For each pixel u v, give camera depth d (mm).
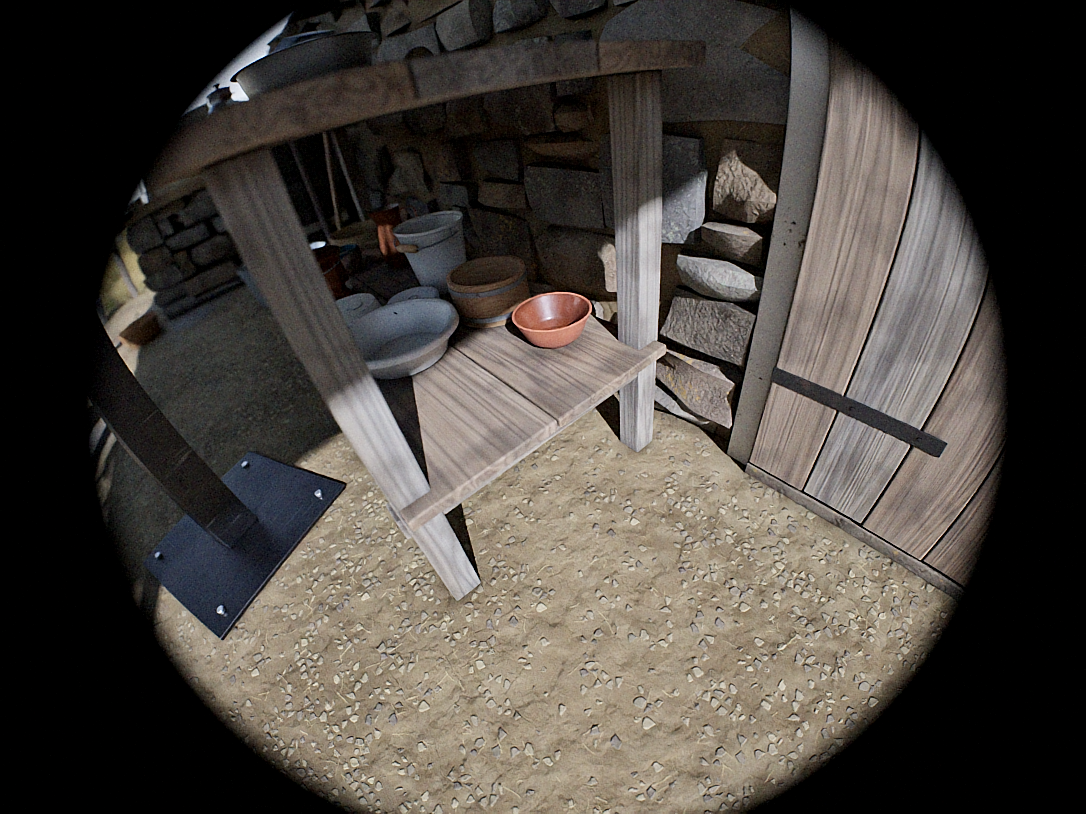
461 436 680
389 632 739
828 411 669
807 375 669
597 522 871
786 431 761
